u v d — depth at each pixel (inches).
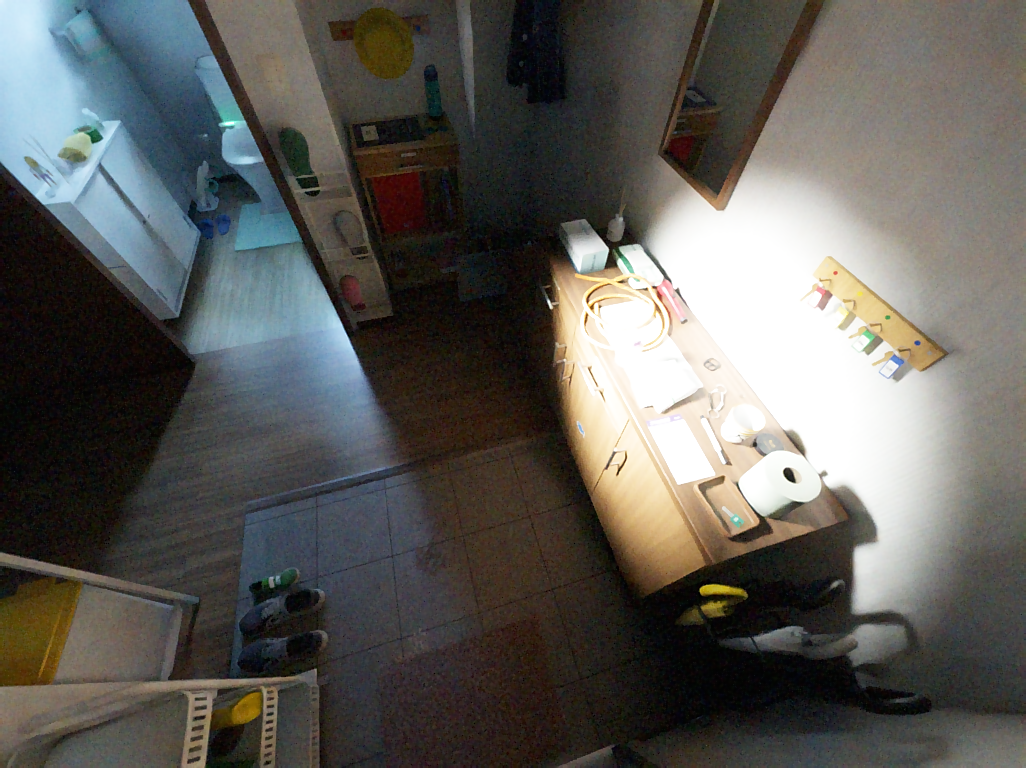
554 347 65.35
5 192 55.70
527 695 54.69
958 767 24.10
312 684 51.87
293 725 50.56
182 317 96.12
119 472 73.28
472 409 81.75
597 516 68.83
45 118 75.58
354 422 79.74
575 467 74.55
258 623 57.83
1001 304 24.14
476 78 81.54
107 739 32.16
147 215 88.88
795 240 35.86
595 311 50.55
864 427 33.62
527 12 68.19
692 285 50.56
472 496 71.17
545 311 65.77
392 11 69.58
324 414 80.76
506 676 55.88
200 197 117.20
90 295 69.75
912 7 25.11
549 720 53.20
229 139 110.56
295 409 81.39
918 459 30.26
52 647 42.09
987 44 22.47
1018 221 22.76
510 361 89.15
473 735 52.27
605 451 53.46
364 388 84.55
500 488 72.07
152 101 111.72
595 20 58.46
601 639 58.87
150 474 73.10
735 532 34.96
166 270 92.14
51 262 64.06
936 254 26.56
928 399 28.78
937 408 28.39
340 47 72.19
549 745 51.78
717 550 34.37
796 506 33.40
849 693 34.53
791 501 32.71
